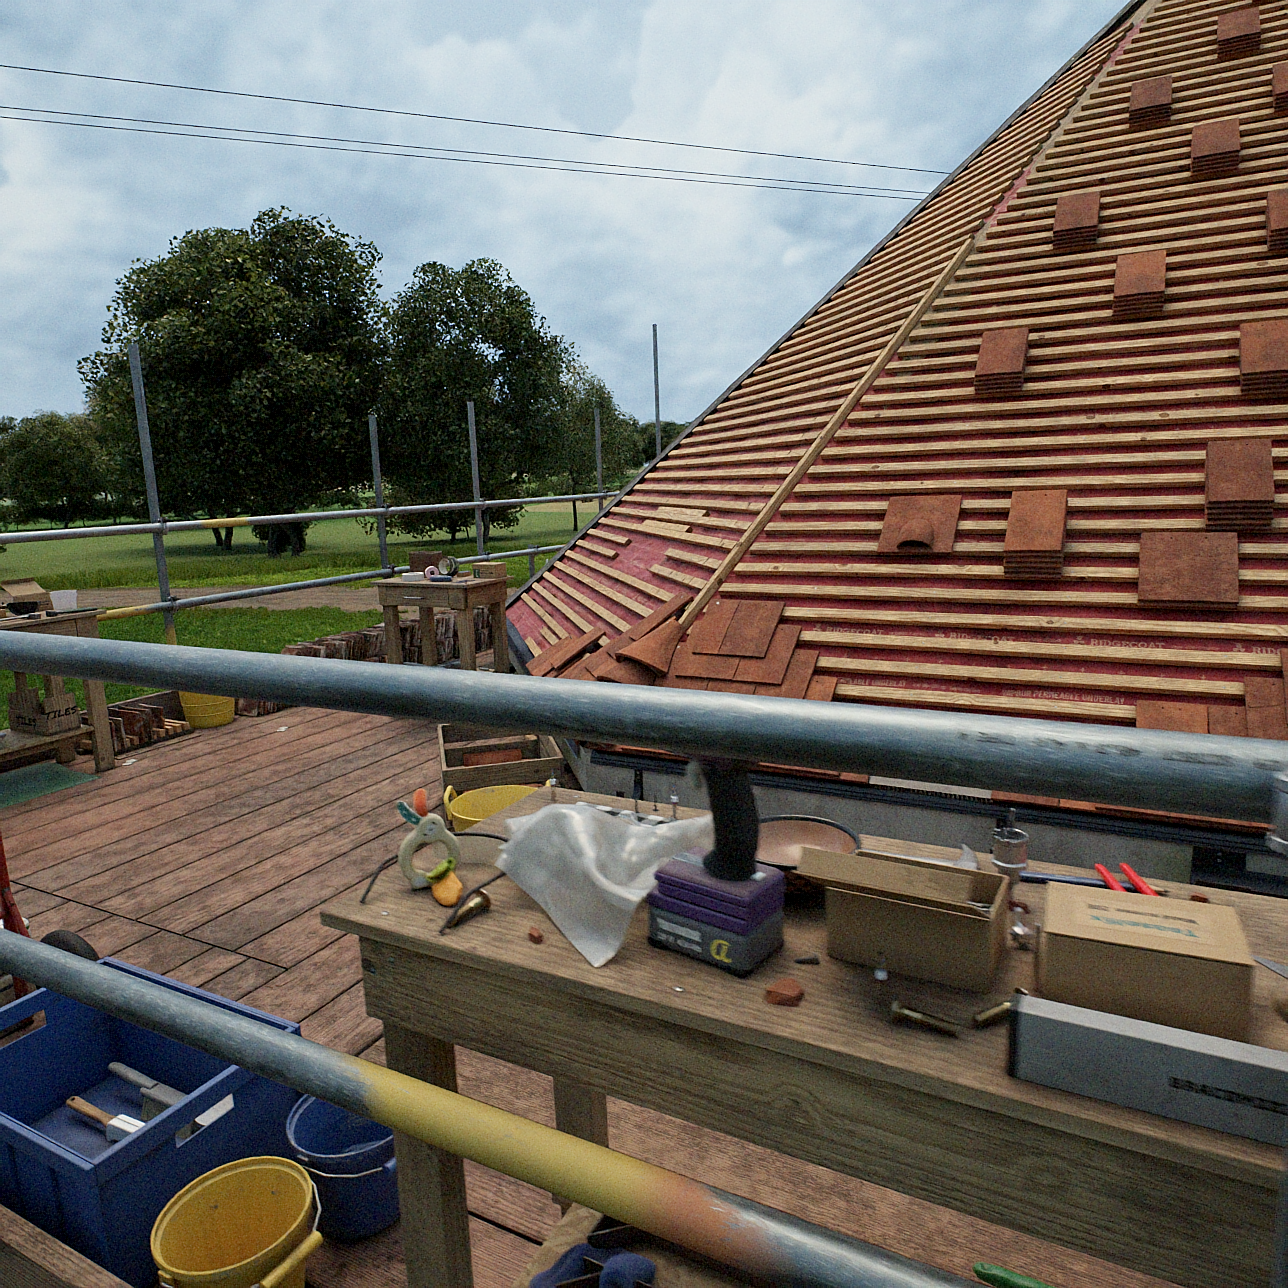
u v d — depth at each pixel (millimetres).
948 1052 732
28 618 3937
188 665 916
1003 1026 763
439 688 764
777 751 626
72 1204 1413
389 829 3383
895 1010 764
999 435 3312
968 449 3293
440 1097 881
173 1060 1891
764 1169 1669
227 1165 1471
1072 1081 678
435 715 772
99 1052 1952
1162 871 2285
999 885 885
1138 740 529
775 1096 794
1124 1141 645
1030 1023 685
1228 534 2673
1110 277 3616
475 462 7308
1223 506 2694
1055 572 2807
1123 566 2791
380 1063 2015
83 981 1130
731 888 849
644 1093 862
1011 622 2776
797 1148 793
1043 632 2747
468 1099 881
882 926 848
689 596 3359
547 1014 903
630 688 692
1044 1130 686
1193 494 2857
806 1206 1582
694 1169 1675
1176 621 2587
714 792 859
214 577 42685
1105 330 3406
